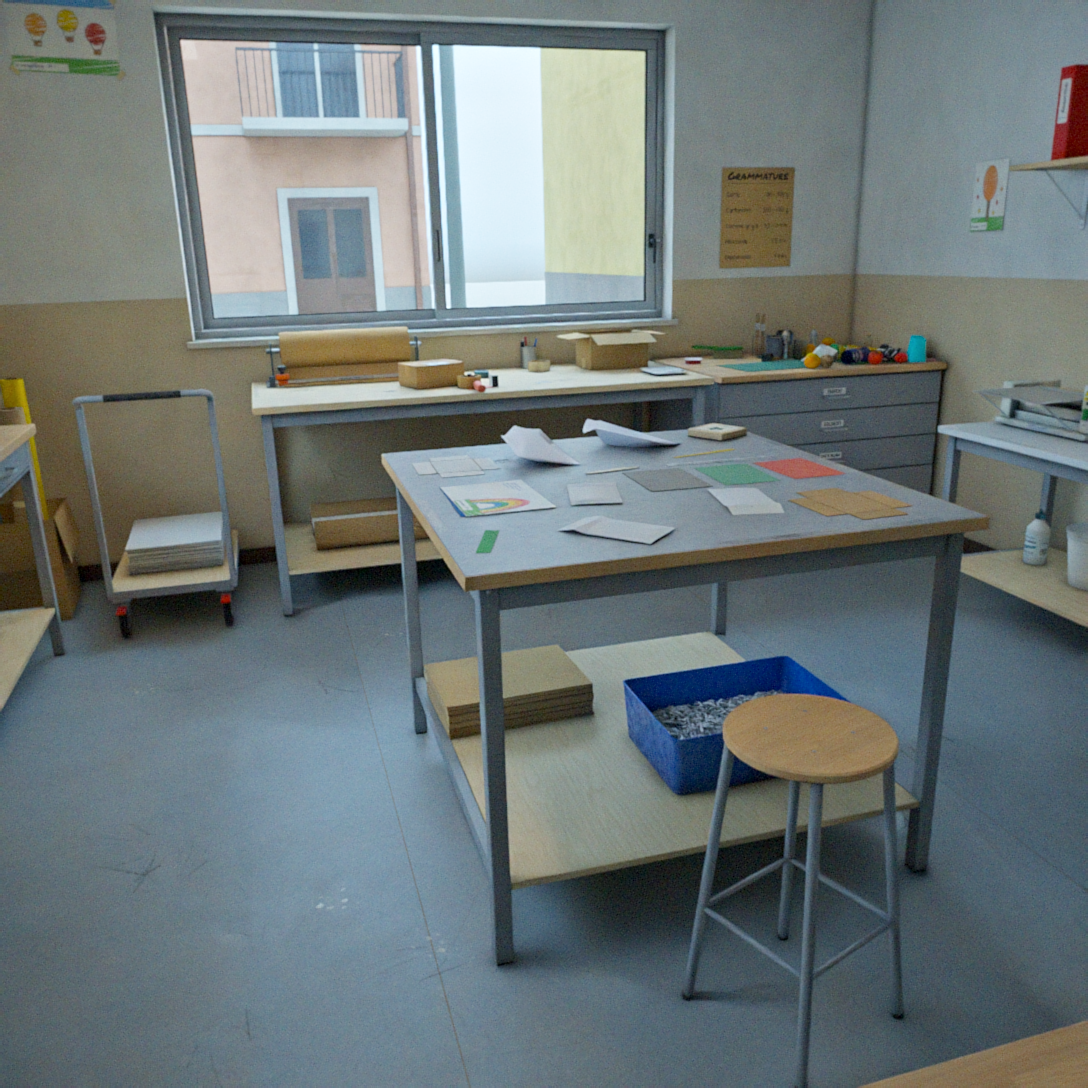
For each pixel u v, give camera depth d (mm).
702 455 2721
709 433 2932
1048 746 2900
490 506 2222
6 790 2809
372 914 2241
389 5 4308
